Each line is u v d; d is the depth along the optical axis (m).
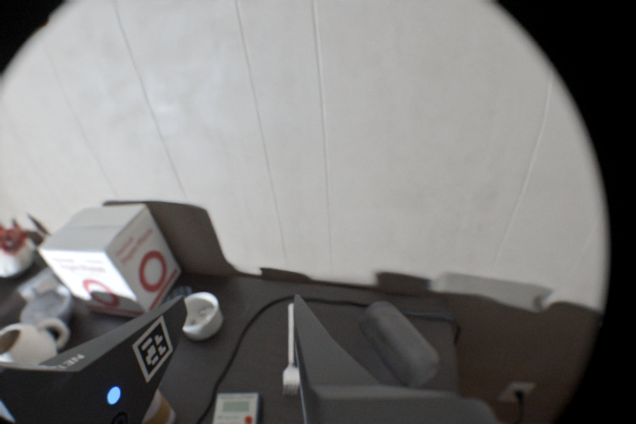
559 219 0.404
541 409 0.774
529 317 0.552
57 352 0.599
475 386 0.774
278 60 0.384
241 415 0.428
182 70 0.428
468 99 0.347
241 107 0.445
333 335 0.535
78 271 0.578
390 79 0.361
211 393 0.485
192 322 0.595
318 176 0.487
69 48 0.442
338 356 0.075
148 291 0.632
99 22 0.401
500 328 0.597
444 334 0.496
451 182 0.427
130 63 0.439
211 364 0.528
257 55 0.387
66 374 0.067
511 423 0.876
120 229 0.555
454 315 0.611
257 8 0.346
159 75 0.442
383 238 0.533
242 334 0.564
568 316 0.518
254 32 0.367
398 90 0.367
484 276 0.521
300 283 0.685
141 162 0.576
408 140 0.407
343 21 0.331
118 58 0.438
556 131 0.329
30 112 0.564
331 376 0.067
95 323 0.653
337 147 0.445
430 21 0.303
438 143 0.396
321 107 0.412
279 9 0.340
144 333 0.097
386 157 0.433
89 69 0.463
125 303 0.620
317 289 0.628
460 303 0.583
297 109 0.423
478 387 0.774
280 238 0.607
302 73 0.388
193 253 0.726
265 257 0.660
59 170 0.664
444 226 0.480
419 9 0.298
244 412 0.431
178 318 0.119
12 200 0.827
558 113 0.313
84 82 0.483
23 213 0.856
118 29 0.404
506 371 0.691
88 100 0.508
